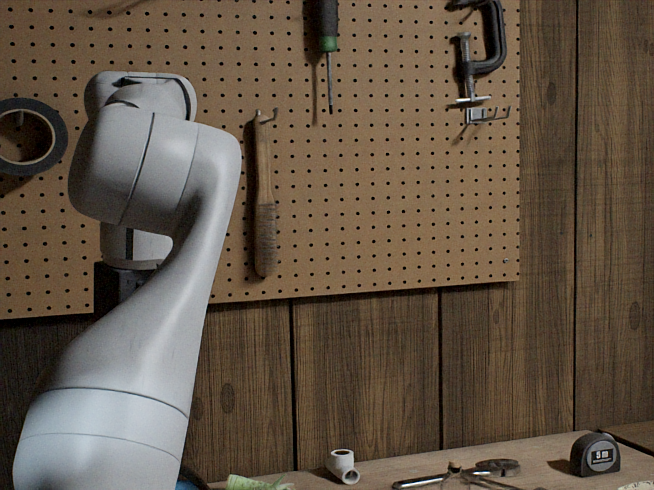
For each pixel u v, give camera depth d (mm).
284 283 1525
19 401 1426
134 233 997
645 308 1811
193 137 673
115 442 552
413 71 1563
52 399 569
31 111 1316
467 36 1565
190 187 663
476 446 1698
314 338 1577
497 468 1543
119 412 561
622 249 1778
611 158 1747
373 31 1531
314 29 1497
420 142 1581
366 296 1601
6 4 1336
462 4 1571
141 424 564
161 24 1414
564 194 1718
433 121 1586
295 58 1491
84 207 668
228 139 690
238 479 1472
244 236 1493
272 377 1561
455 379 1681
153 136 661
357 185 1550
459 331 1673
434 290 1645
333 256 1549
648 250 1799
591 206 1743
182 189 662
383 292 1611
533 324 1725
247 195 1488
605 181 1748
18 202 1370
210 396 1528
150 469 559
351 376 1608
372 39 1532
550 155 1699
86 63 1382
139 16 1401
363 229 1563
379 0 1529
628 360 1810
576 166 1725
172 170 659
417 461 1624
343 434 1614
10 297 1381
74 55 1375
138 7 1399
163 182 658
